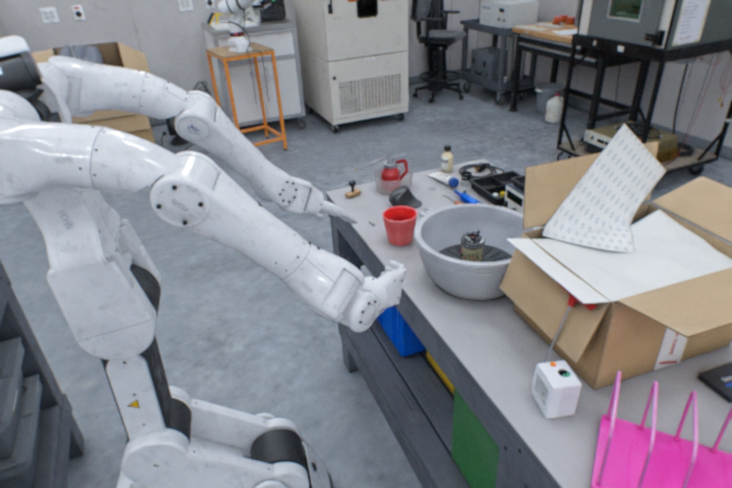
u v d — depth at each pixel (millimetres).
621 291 1039
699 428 1017
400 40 5039
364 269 3132
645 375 1139
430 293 1428
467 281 1312
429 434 1741
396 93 5279
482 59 5953
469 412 1452
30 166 724
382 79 5152
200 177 774
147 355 1203
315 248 889
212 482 1390
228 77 4363
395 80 5229
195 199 765
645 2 3253
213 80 4731
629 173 1272
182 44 5510
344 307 916
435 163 4486
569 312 1081
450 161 2101
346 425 2149
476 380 1150
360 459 2008
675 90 4512
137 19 5252
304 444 1722
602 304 1010
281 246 839
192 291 3022
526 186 1189
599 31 3613
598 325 1047
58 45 5093
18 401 1683
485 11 5649
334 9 4663
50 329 2787
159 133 5543
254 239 820
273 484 1414
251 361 2499
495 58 5842
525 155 4540
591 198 1262
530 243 1183
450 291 1383
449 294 1420
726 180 3925
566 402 1032
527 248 1154
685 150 4013
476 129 5179
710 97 4254
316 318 2754
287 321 2745
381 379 1963
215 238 816
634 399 1084
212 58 5141
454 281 1331
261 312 2821
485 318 1327
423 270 1526
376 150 4820
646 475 918
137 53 4645
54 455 1762
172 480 1350
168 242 3528
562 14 5452
